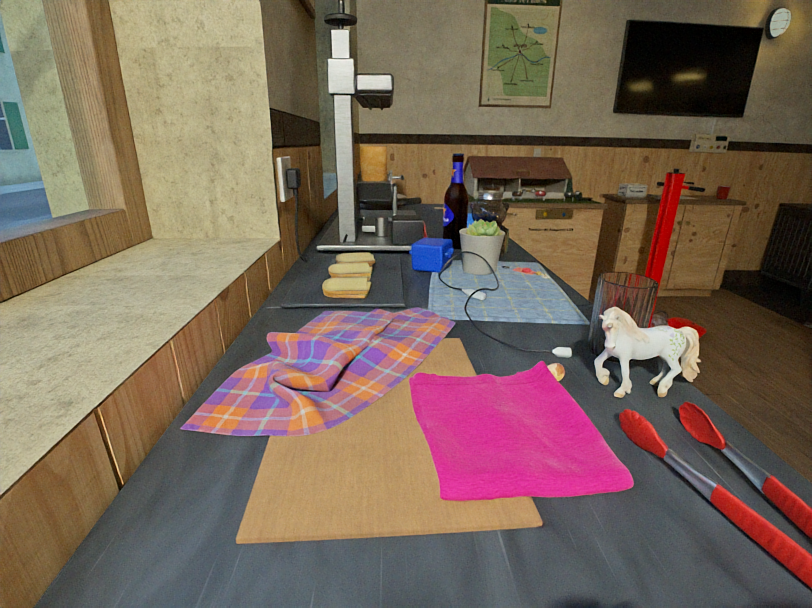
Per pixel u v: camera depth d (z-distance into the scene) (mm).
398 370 482
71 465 276
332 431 381
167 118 750
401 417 402
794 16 2870
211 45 711
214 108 747
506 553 272
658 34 2843
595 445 349
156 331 422
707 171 3255
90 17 636
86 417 292
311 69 1162
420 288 768
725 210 3025
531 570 260
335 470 335
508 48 2892
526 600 243
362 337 532
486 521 290
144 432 363
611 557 268
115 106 704
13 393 314
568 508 306
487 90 2987
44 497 252
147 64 717
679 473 338
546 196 2795
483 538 282
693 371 440
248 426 390
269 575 256
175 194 799
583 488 312
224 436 379
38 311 469
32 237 536
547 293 736
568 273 2807
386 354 508
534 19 2832
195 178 790
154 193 797
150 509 301
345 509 299
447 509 300
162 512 298
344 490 316
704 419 368
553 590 248
